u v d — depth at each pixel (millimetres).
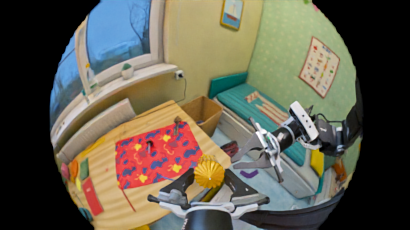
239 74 1299
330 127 103
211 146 462
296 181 580
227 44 825
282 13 439
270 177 874
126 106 459
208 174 156
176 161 386
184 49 602
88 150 260
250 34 905
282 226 58
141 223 149
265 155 167
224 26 632
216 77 1078
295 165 615
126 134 427
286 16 433
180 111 604
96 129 332
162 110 592
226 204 77
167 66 574
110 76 394
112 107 402
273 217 104
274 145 162
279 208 553
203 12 430
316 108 768
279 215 98
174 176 338
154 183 300
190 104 972
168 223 465
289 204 549
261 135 194
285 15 431
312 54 501
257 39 1037
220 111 898
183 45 572
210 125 923
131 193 236
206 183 155
